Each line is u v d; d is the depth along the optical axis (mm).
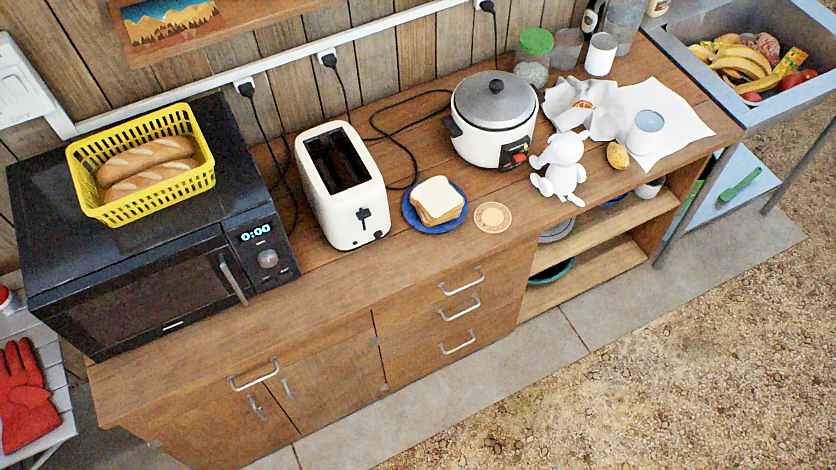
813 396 2250
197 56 1467
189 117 1352
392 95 1878
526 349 2363
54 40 1277
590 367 2325
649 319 2422
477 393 2273
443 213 1572
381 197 1468
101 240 1249
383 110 1844
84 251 1235
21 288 1600
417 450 2171
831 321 2410
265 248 1366
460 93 1620
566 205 1648
